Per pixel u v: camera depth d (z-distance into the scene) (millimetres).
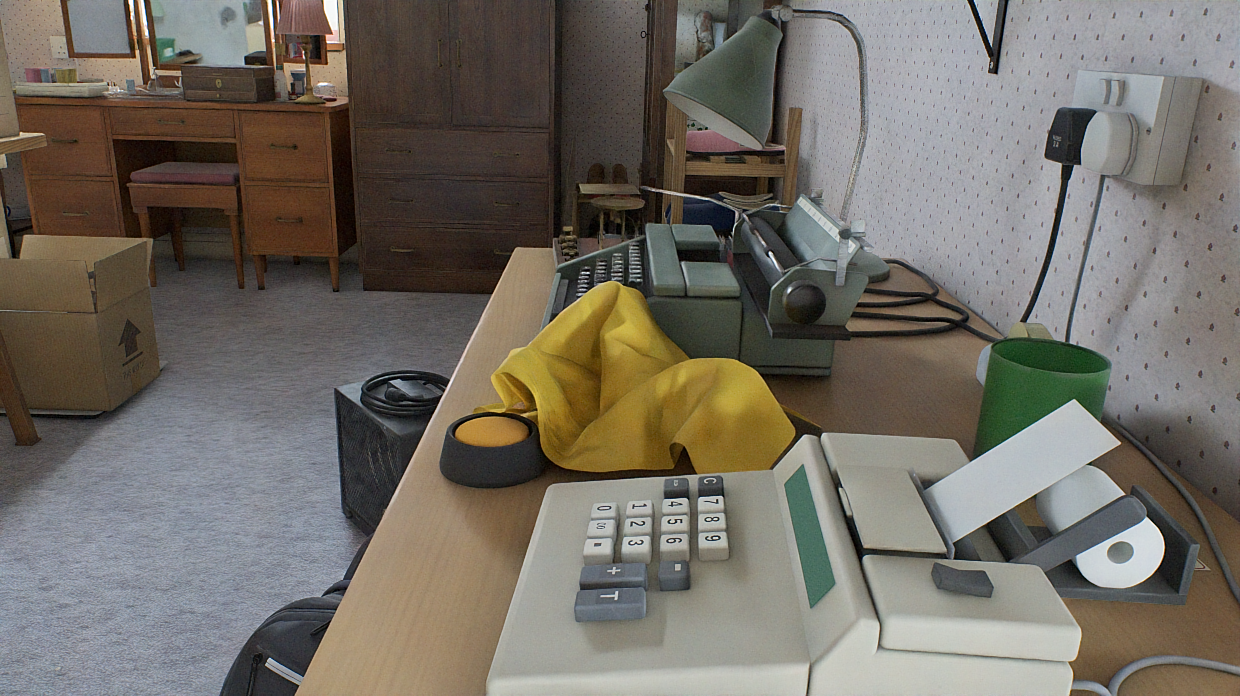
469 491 662
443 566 568
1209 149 731
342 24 3881
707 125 1263
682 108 1247
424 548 587
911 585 422
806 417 809
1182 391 757
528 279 1235
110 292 2431
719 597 467
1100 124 789
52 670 1515
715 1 3845
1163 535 476
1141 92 771
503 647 447
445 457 682
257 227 3619
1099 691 432
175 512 2015
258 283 3714
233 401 2616
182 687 1485
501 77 3476
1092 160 800
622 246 1142
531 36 3430
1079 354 704
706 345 880
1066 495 487
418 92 3495
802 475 547
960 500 489
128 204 3647
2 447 2296
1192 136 753
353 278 3935
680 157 2233
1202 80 741
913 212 1453
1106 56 890
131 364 2554
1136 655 504
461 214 3639
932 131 1375
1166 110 749
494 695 427
